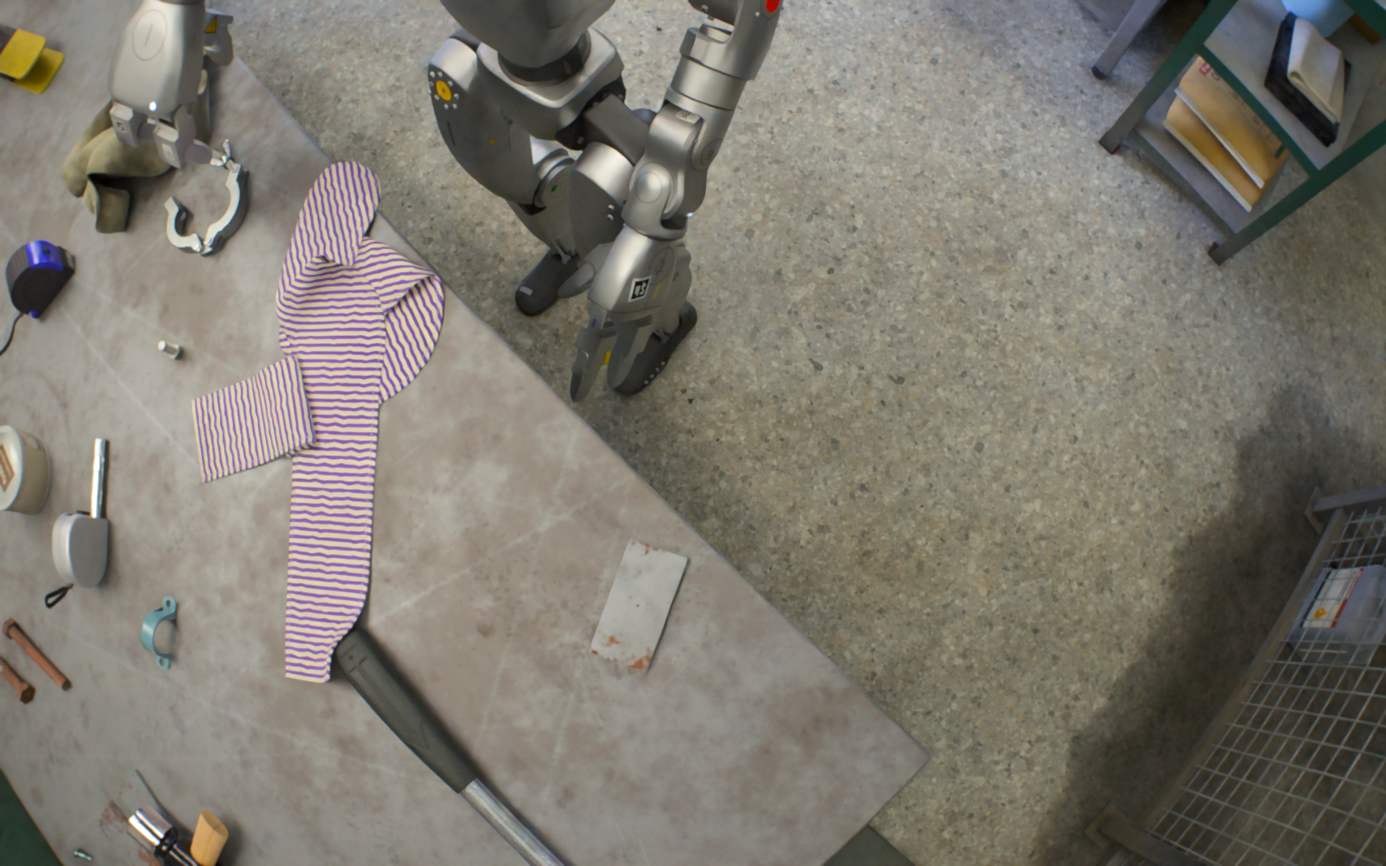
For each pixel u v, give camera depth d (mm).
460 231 1548
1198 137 1380
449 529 549
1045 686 1374
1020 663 1383
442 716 526
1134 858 1297
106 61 642
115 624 538
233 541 549
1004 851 1317
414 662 533
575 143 830
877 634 1400
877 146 1564
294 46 1651
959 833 1328
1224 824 1295
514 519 549
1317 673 1344
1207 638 1375
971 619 1401
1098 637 1386
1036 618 1397
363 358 567
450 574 543
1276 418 1450
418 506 552
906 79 1593
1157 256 1517
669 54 1610
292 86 1628
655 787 516
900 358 1487
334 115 1608
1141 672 1370
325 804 514
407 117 1599
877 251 1524
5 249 606
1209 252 1512
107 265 594
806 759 517
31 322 589
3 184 622
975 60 1601
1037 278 1511
